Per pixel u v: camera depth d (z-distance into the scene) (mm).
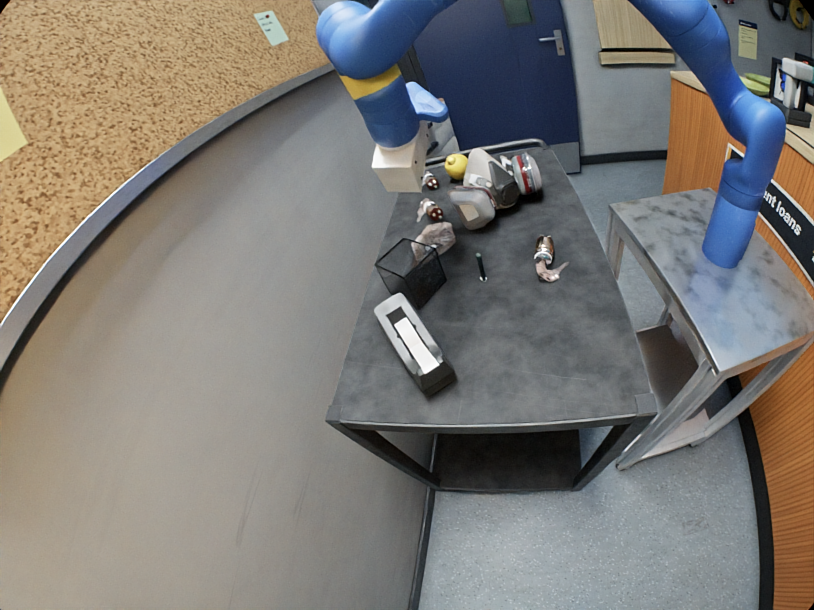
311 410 500
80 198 174
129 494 198
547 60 1430
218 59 312
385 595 615
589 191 1823
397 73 302
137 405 232
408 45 247
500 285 494
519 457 829
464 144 2021
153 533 207
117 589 141
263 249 433
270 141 449
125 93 197
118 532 172
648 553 614
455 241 608
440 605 753
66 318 172
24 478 104
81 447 166
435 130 1676
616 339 359
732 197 321
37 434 128
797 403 398
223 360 349
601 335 372
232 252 377
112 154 200
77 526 135
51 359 155
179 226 298
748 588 328
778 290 320
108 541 158
